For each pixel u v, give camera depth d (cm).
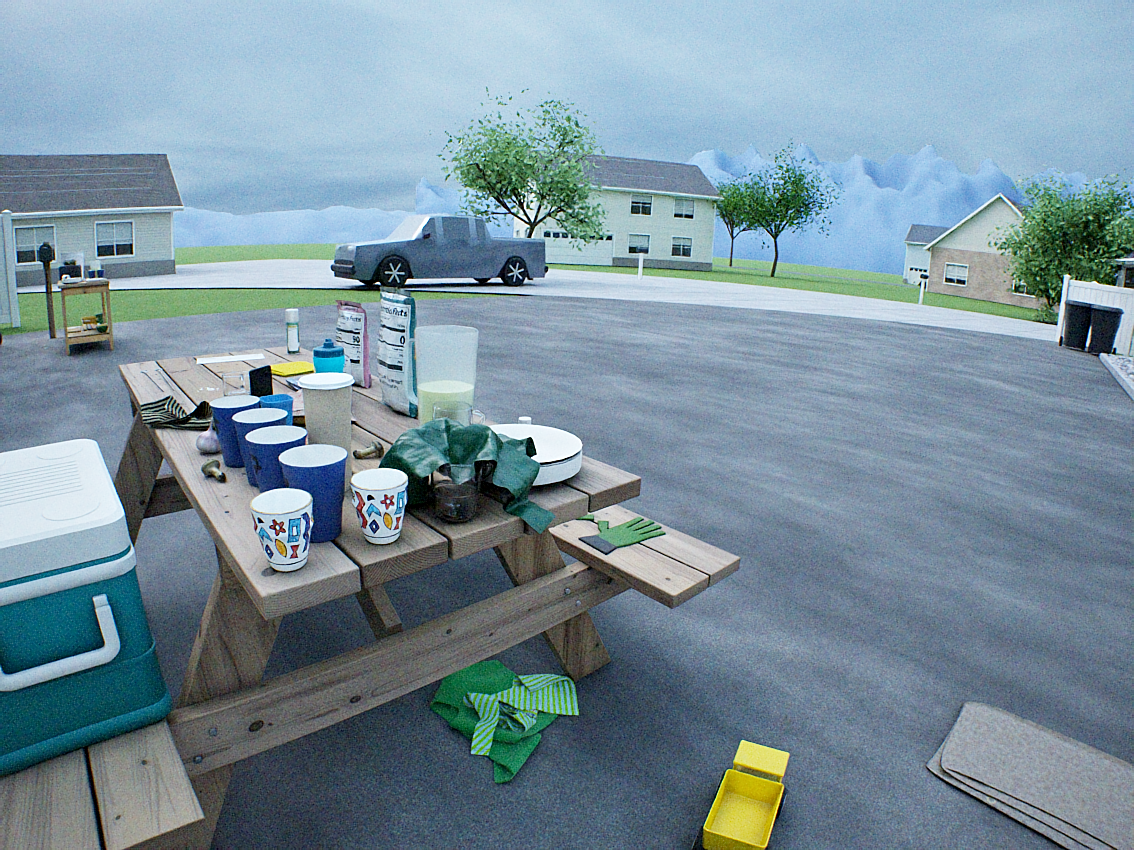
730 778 119.2
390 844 110.7
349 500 99.0
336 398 96.6
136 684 79.8
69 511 74.5
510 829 117.5
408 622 190.6
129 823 64.3
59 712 71.3
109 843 60.9
